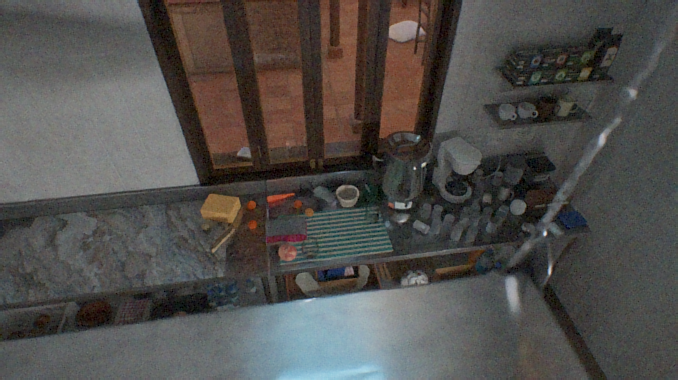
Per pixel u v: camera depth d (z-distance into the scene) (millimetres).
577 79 2003
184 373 606
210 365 618
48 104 1868
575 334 2721
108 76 1819
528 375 580
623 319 2330
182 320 729
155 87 1892
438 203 2384
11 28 1621
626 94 2151
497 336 640
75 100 1875
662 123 1960
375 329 674
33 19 1611
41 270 2018
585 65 1977
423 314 704
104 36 1699
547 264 756
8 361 654
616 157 2261
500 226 2256
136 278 1988
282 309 742
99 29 1676
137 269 2027
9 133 1940
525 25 1969
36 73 1760
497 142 2422
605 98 2296
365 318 704
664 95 1935
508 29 1970
